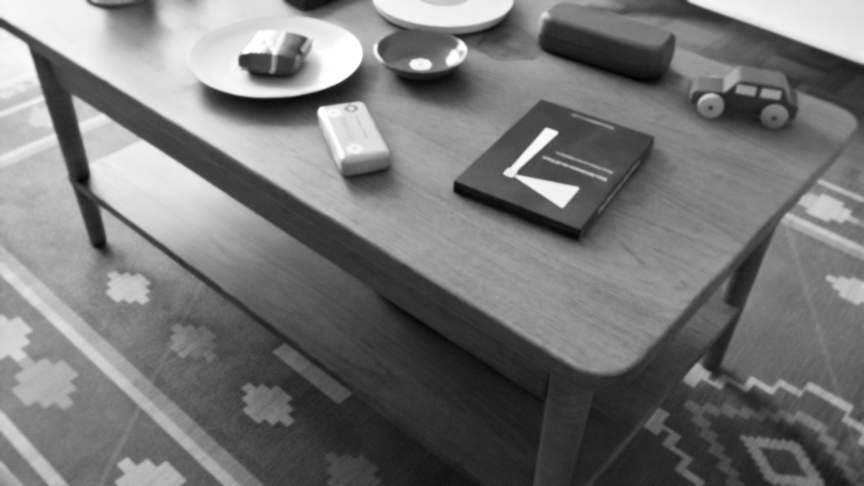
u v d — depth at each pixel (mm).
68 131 1251
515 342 698
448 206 816
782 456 1120
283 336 1078
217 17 1109
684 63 1056
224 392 1169
